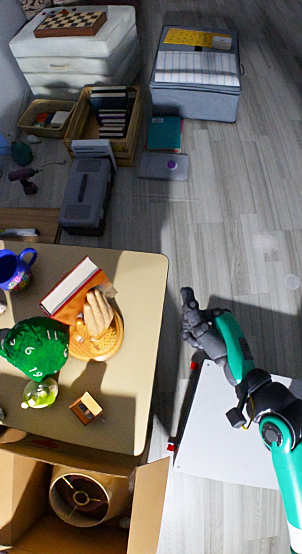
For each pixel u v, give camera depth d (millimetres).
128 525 972
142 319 840
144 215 1729
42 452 747
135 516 755
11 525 740
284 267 1595
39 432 774
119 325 826
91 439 763
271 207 1691
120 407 782
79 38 1462
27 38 1522
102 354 804
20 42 1532
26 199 1822
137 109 1754
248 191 1727
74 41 1472
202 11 2315
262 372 479
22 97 1992
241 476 1073
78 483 1061
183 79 1594
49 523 940
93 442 760
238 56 1685
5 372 825
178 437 1352
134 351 819
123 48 1662
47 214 1743
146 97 1983
